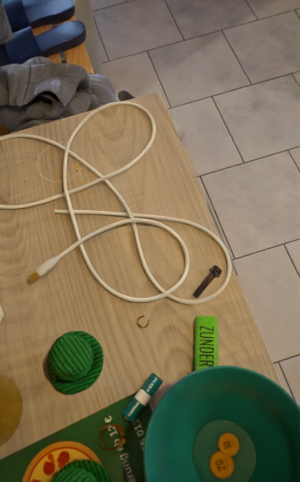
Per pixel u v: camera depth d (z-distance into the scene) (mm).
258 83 1733
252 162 1569
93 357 450
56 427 429
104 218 529
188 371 442
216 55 1818
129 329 466
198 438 409
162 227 512
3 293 496
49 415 434
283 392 363
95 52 1576
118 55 1862
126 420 426
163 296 470
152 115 595
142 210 530
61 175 562
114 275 495
